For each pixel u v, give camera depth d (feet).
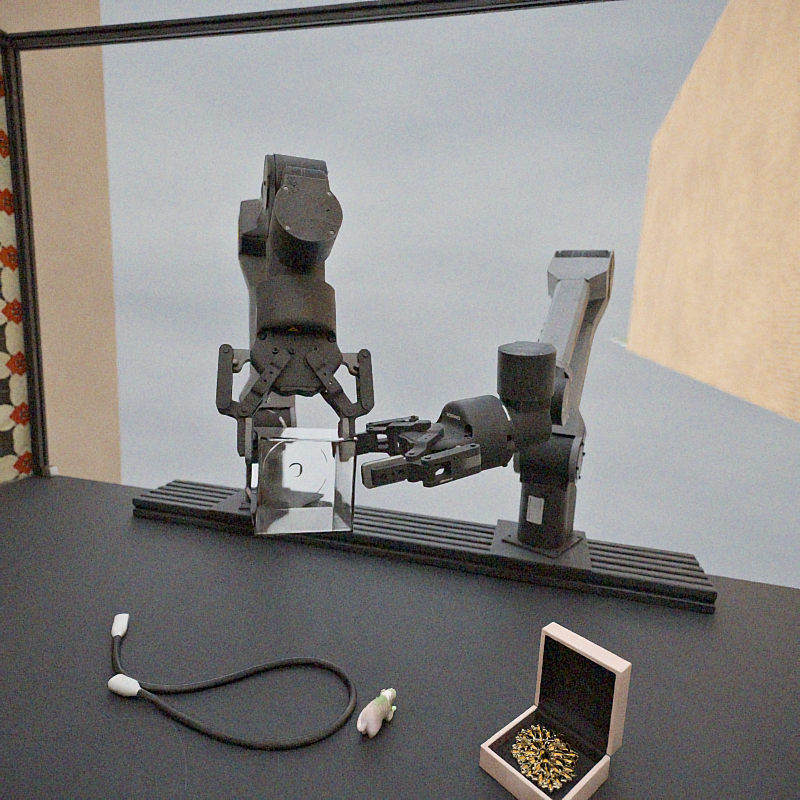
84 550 2.407
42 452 3.346
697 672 1.775
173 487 2.973
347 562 2.408
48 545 2.439
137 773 1.297
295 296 1.563
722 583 2.396
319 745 1.401
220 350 1.553
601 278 2.398
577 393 2.419
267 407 2.679
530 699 1.607
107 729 1.424
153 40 2.777
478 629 1.947
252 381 2.639
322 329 1.600
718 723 1.555
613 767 1.382
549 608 2.112
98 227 5.426
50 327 5.016
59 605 1.975
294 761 1.349
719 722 1.559
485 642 1.872
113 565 2.284
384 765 1.350
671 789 1.328
